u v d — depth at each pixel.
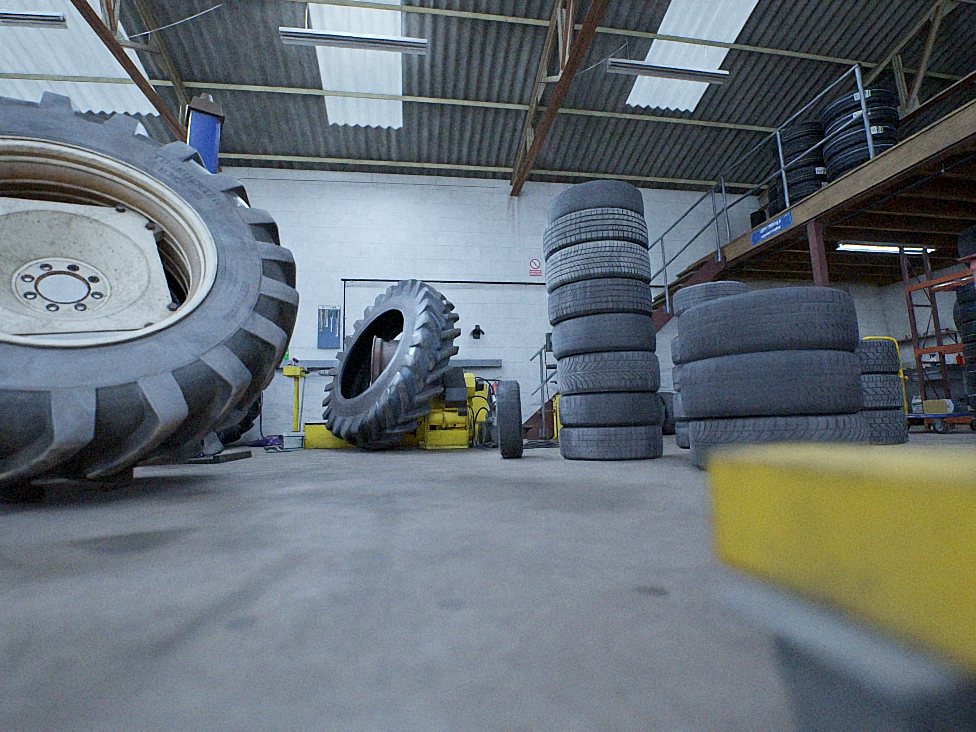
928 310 7.388
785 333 1.618
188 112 3.388
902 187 4.723
